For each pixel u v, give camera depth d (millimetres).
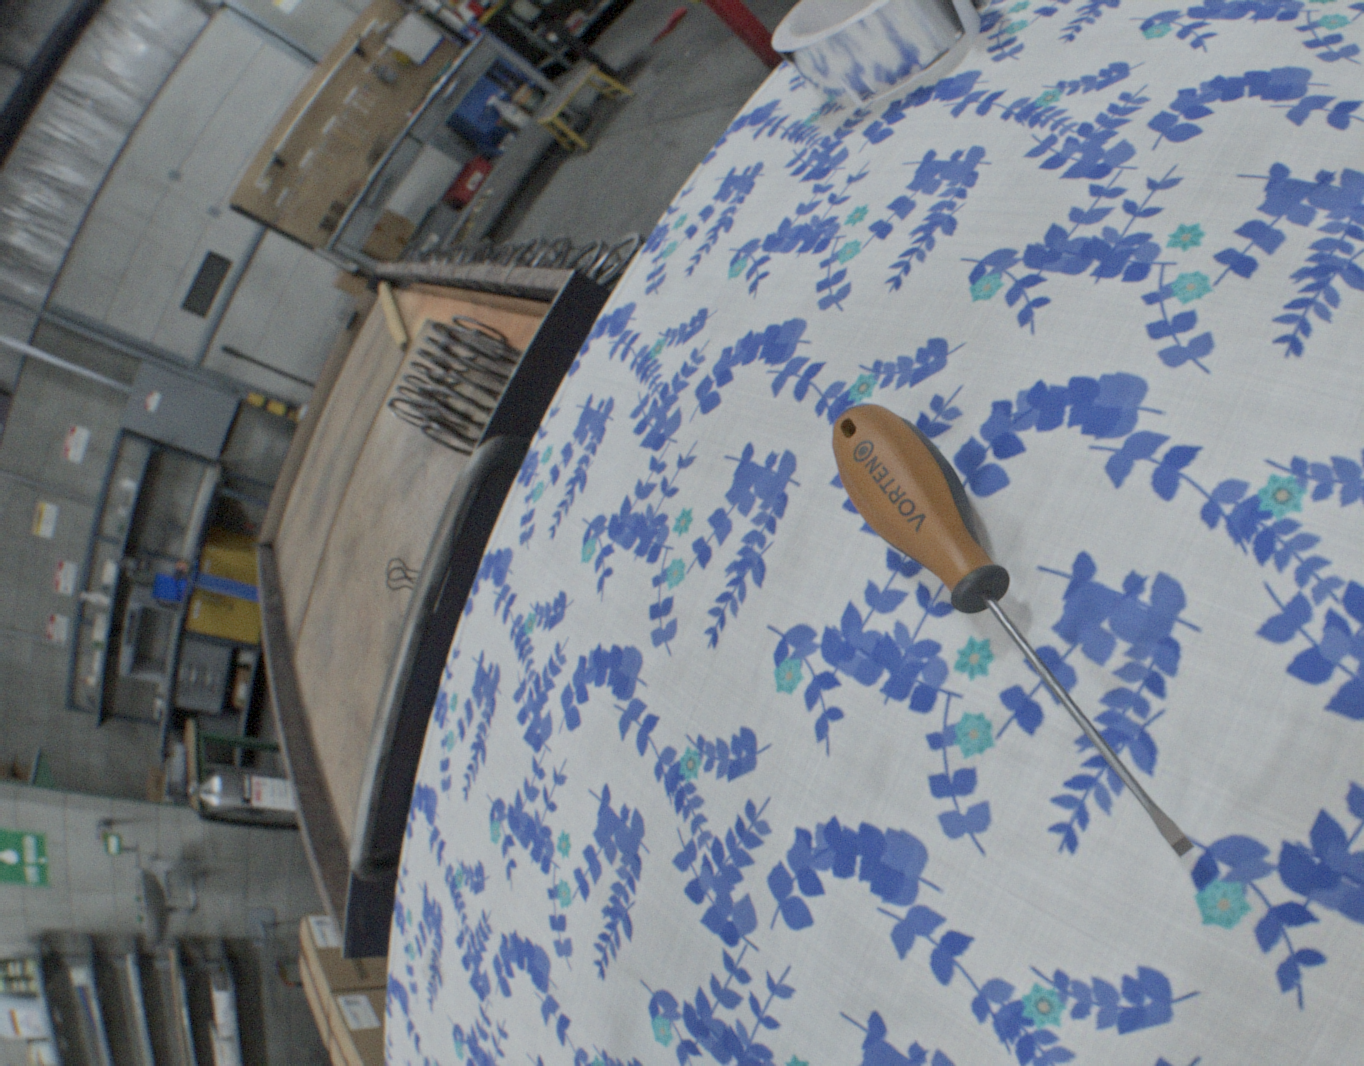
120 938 920
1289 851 186
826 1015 220
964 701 226
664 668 277
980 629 229
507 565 347
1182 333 228
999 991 203
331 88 1700
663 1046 242
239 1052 1244
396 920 346
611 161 2509
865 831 228
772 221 324
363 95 1892
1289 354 214
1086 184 257
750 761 251
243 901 1473
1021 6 308
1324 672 193
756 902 238
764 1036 227
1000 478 238
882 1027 213
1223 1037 180
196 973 1234
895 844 224
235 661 3369
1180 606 209
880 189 299
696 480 294
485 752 322
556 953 274
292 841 1681
